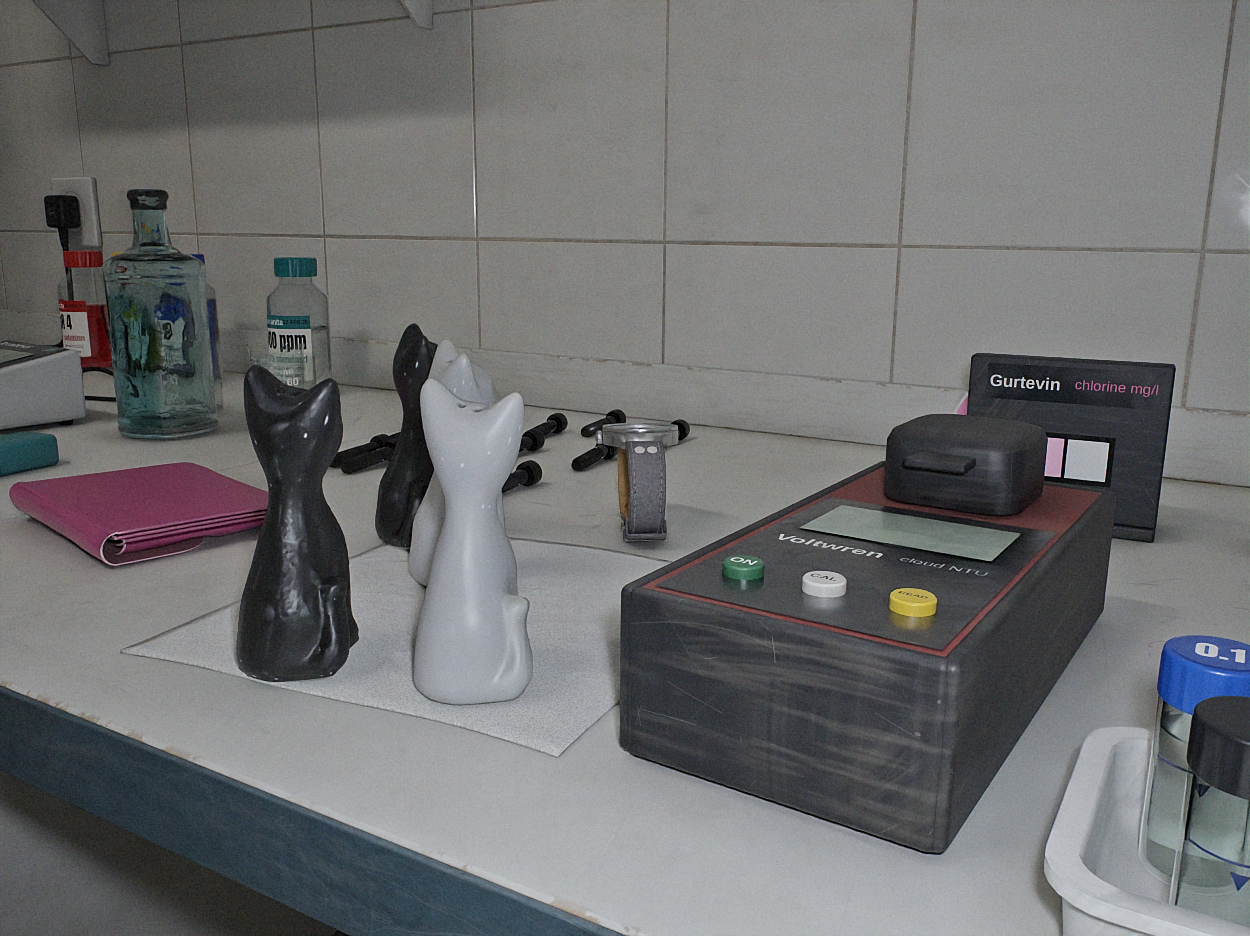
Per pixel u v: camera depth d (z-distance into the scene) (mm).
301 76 1086
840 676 285
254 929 820
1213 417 707
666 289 916
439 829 297
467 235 1016
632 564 528
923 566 346
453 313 1043
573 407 974
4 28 1327
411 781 322
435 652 365
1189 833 241
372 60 1034
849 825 293
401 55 1015
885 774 283
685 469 744
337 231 1102
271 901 832
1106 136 720
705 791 318
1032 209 753
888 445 428
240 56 1126
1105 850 274
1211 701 234
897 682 276
